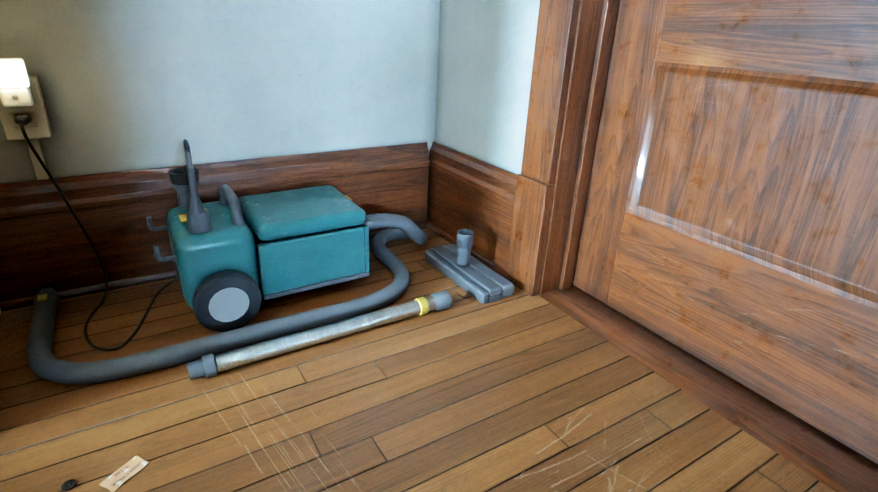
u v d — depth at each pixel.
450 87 1.405
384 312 1.071
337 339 1.033
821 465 0.772
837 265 0.780
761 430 0.835
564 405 0.880
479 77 1.286
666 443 0.808
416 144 1.490
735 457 0.787
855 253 0.758
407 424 0.825
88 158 1.087
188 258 0.981
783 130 0.811
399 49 1.364
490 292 1.178
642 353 1.020
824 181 0.775
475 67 1.293
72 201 1.083
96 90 1.052
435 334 1.063
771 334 0.871
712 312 0.957
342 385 0.906
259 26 1.167
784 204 0.829
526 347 1.033
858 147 0.732
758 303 0.880
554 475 0.743
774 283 0.852
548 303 1.198
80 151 1.075
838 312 0.779
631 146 1.045
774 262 0.851
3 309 1.081
